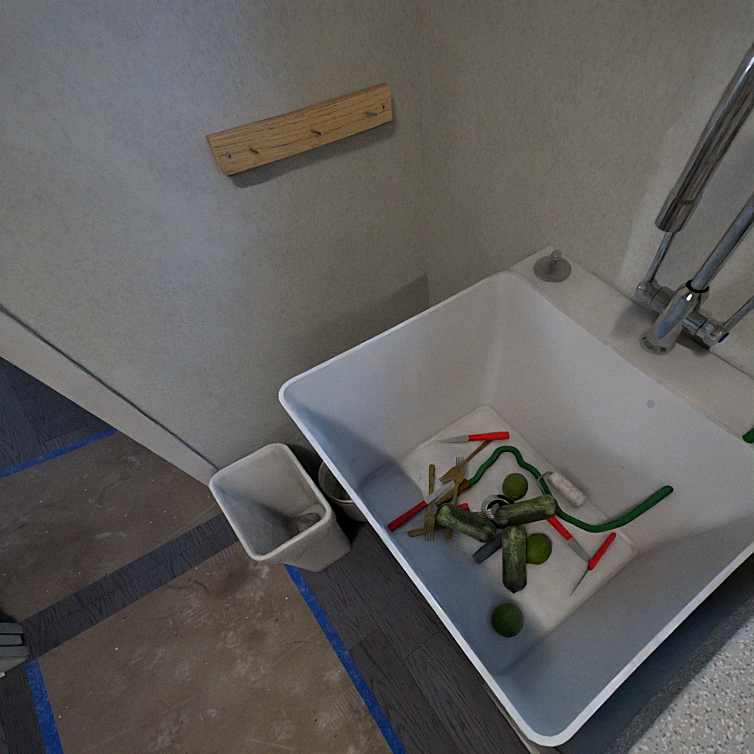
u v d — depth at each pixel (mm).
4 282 543
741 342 484
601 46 441
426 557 697
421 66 647
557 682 418
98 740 1044
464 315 597
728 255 402
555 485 747
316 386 510
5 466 1409
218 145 556
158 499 1362
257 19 514
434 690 1101
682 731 287
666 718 291
